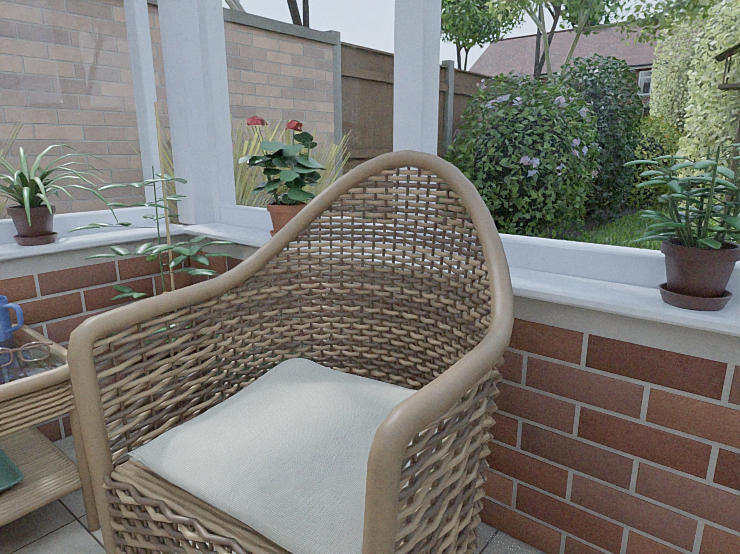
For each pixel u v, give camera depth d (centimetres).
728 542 86.4
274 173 137.3
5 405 98.4
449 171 92.4
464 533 71.7
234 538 64.4
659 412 89.4
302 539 59.5
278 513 62.0
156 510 70.5
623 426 93.8
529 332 102.0
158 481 75.6
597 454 98.0
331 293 108.2
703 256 79.4
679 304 83.8
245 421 80.7
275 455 71.0
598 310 90.7
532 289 97.3
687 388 85.8
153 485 74.4
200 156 185.5
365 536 49.5
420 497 55.1
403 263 103.0
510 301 75.1
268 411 83.7
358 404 85.8
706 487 86.9
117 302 160.5
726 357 81.7
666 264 86.1
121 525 76.9
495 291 76.9
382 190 102.8
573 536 105.3
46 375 102.2
